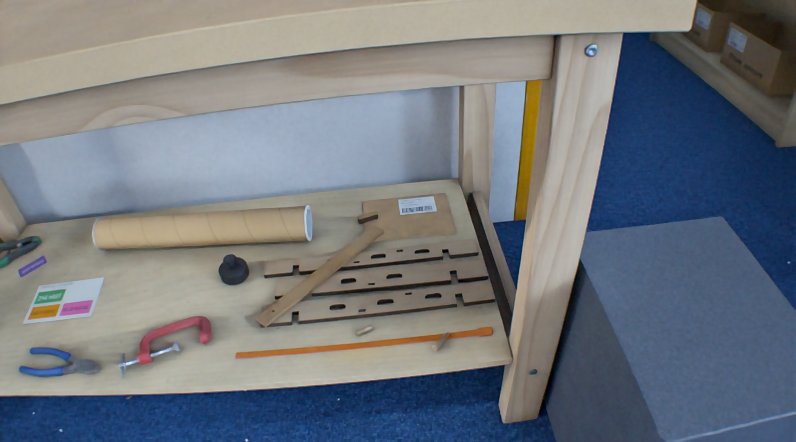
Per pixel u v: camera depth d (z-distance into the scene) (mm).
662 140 1596
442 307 871
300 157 1175
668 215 1310
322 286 920
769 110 1557
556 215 600
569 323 750
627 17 403
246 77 478
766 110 1572
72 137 1085
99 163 1134
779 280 1095
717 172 1444
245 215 999
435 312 868
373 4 389
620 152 1555
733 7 2041
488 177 1122
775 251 1169
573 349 739
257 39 395
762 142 1558
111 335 863
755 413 482
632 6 397
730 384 514
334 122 1127
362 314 864
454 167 1225
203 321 862
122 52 388
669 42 2139
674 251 684
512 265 1217
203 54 398
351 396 974
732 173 1435
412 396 966
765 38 1808
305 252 1005
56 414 950
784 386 501
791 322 566
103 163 1135
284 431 921
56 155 1108
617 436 587
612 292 638
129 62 394
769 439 509
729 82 1753
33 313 908
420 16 394
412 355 803
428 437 896
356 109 1112
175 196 1211
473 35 407
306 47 403
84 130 494
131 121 494
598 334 640
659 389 522
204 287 947
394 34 402
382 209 1086
